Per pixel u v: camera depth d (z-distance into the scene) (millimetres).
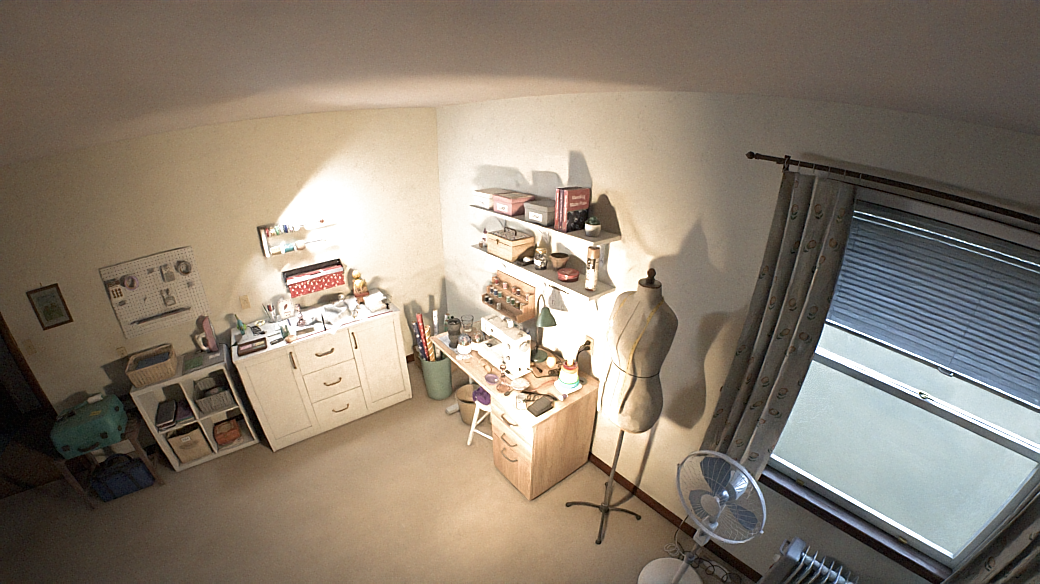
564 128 2086
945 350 897
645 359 1583
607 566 1948
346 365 2817
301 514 2169
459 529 2186
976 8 221
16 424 2258
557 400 2235
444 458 2730
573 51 871
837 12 357
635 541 2090
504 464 2504
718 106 1383
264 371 2408
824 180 1054
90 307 1880
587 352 2446
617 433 2419
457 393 3060
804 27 445
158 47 448
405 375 3209
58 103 561
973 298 802
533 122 2264
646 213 1832
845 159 1067
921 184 887
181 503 2058
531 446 2140
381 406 3190
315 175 2701
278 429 2600
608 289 2096
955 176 795
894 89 651
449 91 1861
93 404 1851
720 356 1702
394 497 2380
